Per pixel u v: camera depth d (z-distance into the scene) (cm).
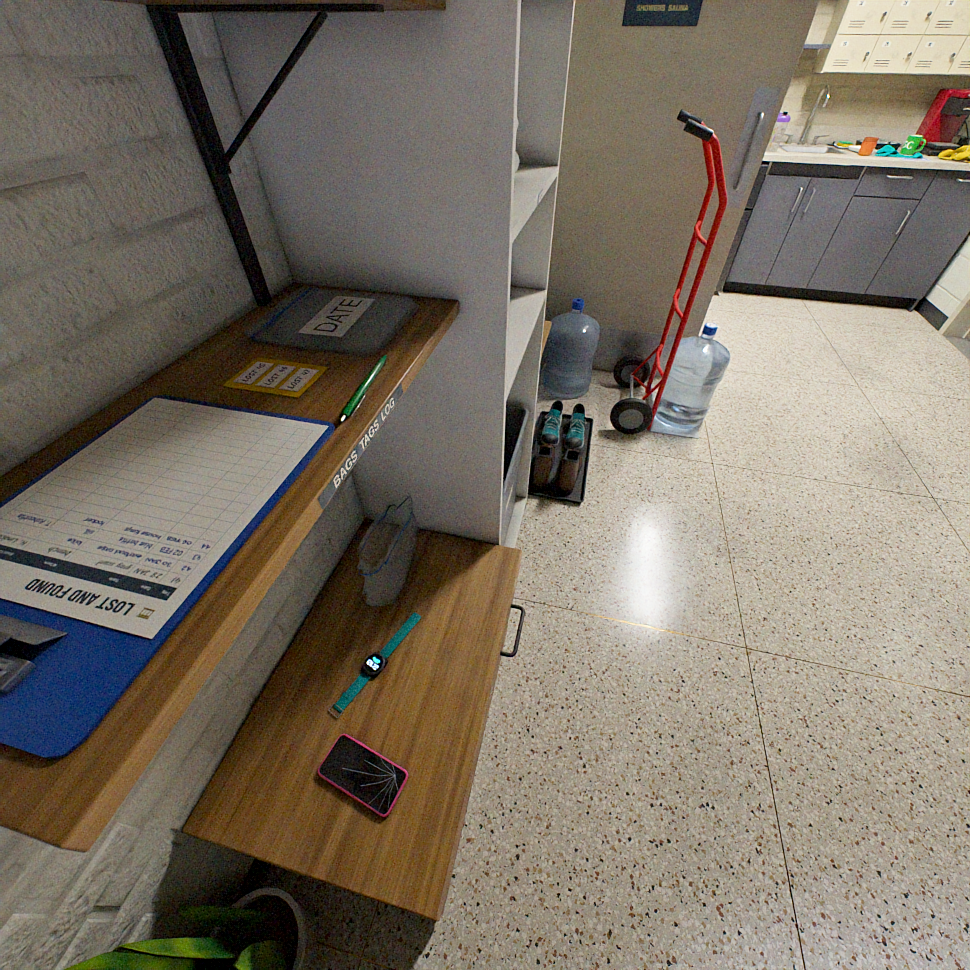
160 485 39.4
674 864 102.8
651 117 179.2
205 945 63.5
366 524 116.3
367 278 71.4
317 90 55.6
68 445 43.7
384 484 107.1
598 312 238.4
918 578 159.8
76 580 32.2
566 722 124.4
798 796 112.5
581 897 98.6
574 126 186.8
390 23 49.6
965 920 96.6
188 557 33.8
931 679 133.9
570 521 177.8
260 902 85.6
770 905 98.0
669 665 136.3
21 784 23.6
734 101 170.5
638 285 224.3
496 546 111.5
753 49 160.1
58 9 39.3
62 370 44.5
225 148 58.7
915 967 91.5
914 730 123.7
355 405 48.3
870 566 163.4
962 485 194.8
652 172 191.4
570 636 142.7
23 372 41.6
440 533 114.5
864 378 258.9
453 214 61.8
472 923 95.5
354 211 64.6
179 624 30.2
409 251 66.8
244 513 37.1
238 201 62.3
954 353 281.8
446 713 83.2
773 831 107.3
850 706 128.1
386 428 93.8
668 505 184.6
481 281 67.3
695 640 142.2
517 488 175.1
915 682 133.2
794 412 233.6
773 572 161.1
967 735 122.9
